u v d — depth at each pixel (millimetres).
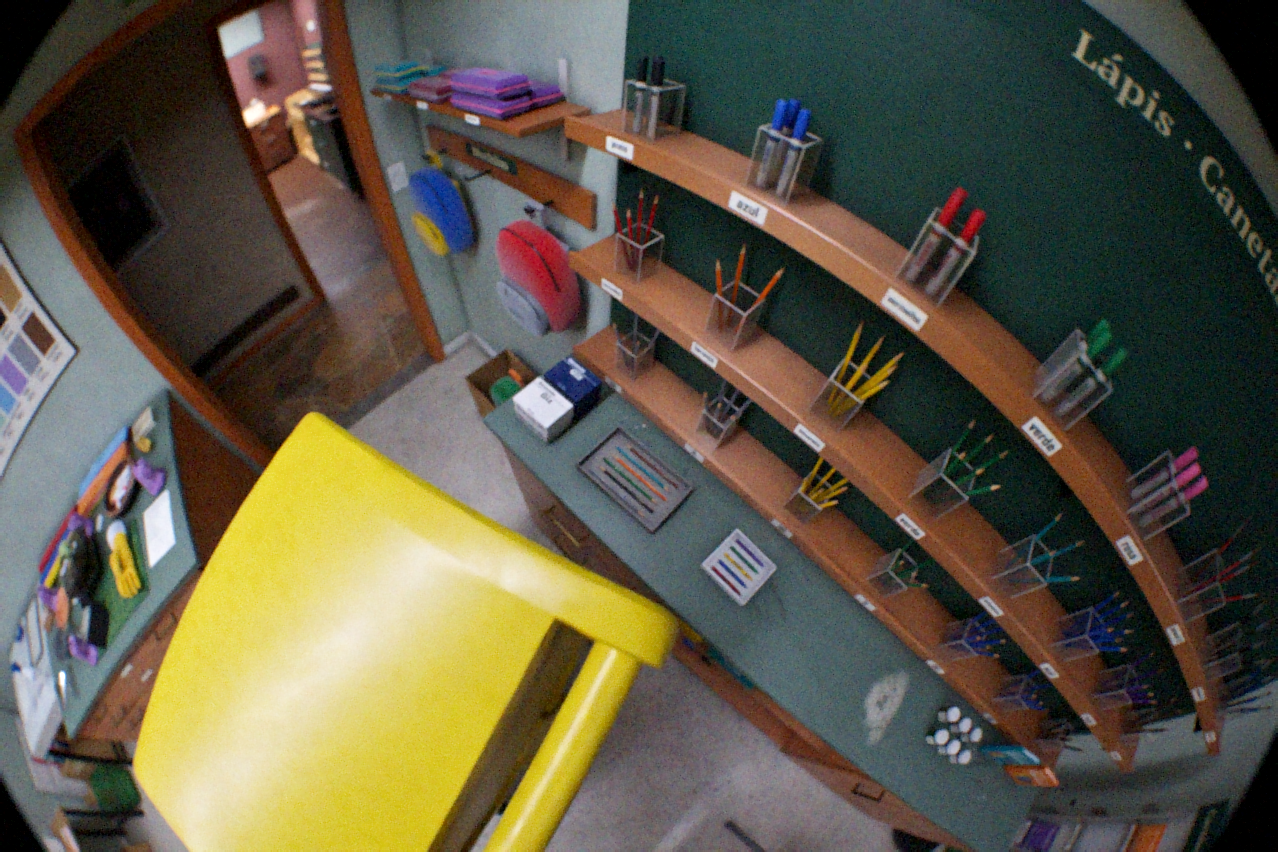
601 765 1385
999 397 399
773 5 366
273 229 1853
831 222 509
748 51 449
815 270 650
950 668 785
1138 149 145
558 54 680
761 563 936
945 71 289
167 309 1499
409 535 508
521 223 1050
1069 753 652
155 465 855
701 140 612
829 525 965
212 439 1287
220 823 246
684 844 1220
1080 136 206
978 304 463
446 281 1942
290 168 3817
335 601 453
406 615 460
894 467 690
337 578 468
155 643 684
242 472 1444
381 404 2112
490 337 2148
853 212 530
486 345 2246
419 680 424
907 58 311
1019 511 572
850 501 937
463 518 528
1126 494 328
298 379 2164
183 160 1076
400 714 400
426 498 535
